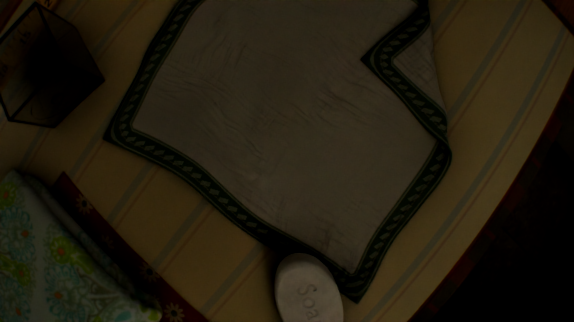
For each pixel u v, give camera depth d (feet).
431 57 1.051
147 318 0.922
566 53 1.081
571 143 3.117
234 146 1.061
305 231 1.083
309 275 0.966
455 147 1.084
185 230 1.096
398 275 1.080
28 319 0.933
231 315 1.087
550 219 3.669
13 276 0.965
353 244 1.079
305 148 1.084
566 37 1.082
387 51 1.086
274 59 1.086
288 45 1.089
